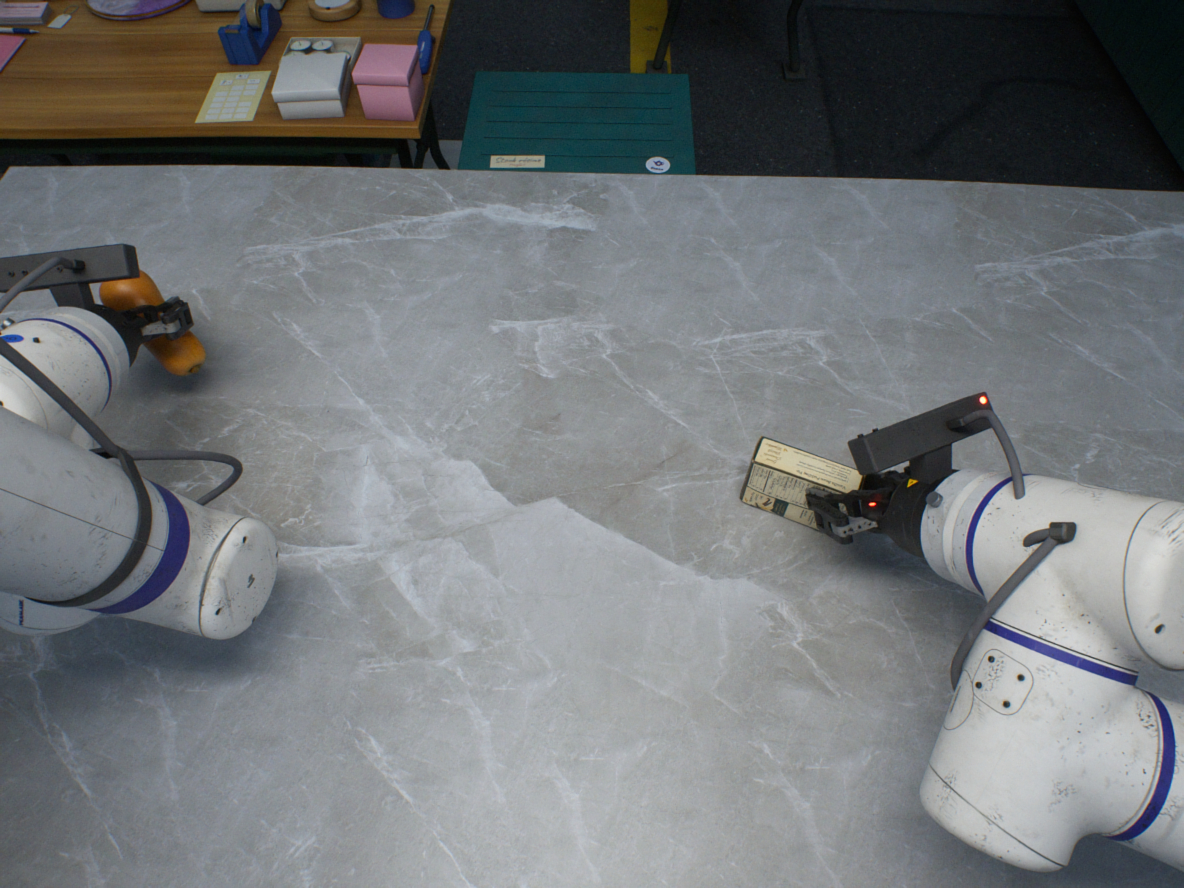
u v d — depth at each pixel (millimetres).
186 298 1028
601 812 681
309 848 666
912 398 928
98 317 686
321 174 1167
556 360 966
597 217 1112
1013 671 483
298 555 820
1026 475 552
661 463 880
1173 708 477
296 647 765
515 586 798
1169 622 425
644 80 1548
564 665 752
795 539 826
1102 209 1117
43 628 634
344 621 779
